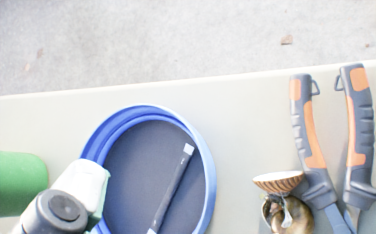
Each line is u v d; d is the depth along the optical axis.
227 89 0.455
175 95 0.488
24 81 1.744
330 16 1.148
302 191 0.399
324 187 0.368
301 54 1.171
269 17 1.236
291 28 1.197
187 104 0.478
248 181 0.427
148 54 1.443
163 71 1.400
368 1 1.106
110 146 0.518
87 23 1.613
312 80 0.390
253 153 0.429
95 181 0.128
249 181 0.427
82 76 1.586
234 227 0.428
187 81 0.485
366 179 0.357
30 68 1.738
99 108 0.545
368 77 0.386
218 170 0.446
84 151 0.506
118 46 1.518
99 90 0.551
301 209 0.379
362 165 0.357
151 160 0.485
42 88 1.685
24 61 1.762
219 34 1.313
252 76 0.444
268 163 0.420
